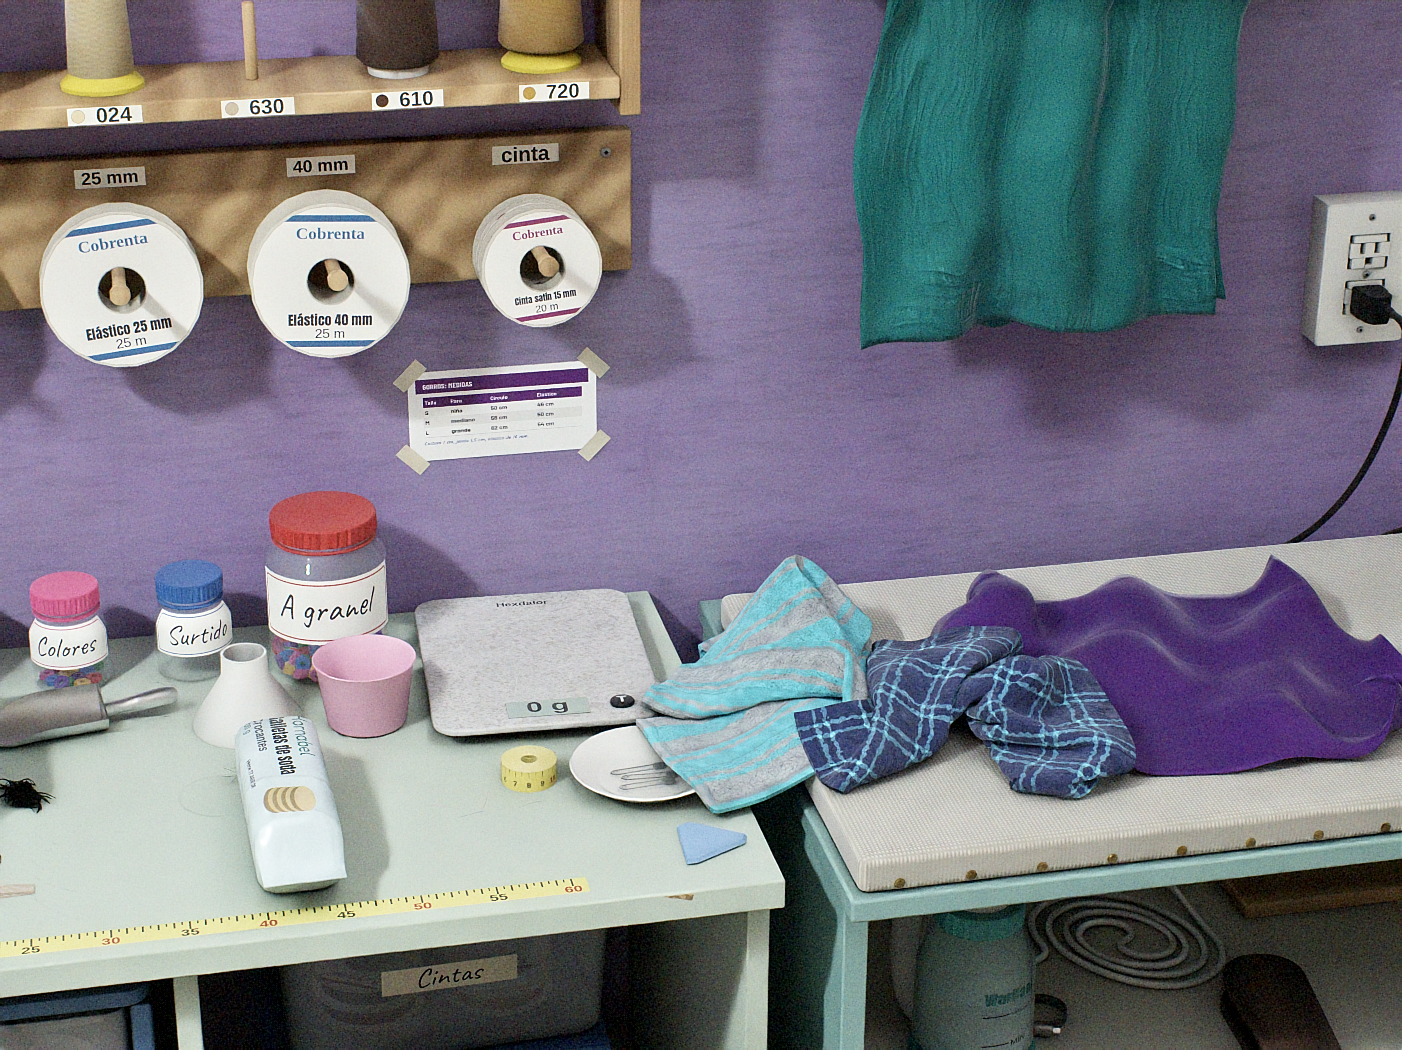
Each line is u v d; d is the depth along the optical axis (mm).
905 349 2188
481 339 2106
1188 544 2321
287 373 2082
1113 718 1930
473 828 1874
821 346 2171
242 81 1920
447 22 2000
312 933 1753
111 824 1876
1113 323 2088
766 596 2030
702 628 2251
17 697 2044
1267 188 2201
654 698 1982
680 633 2248
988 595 2058
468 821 1882
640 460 2177
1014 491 2263
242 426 2092
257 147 1996
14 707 1997
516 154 2033
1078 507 2282
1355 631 2115
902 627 2116
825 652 1963
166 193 1987
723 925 1933
